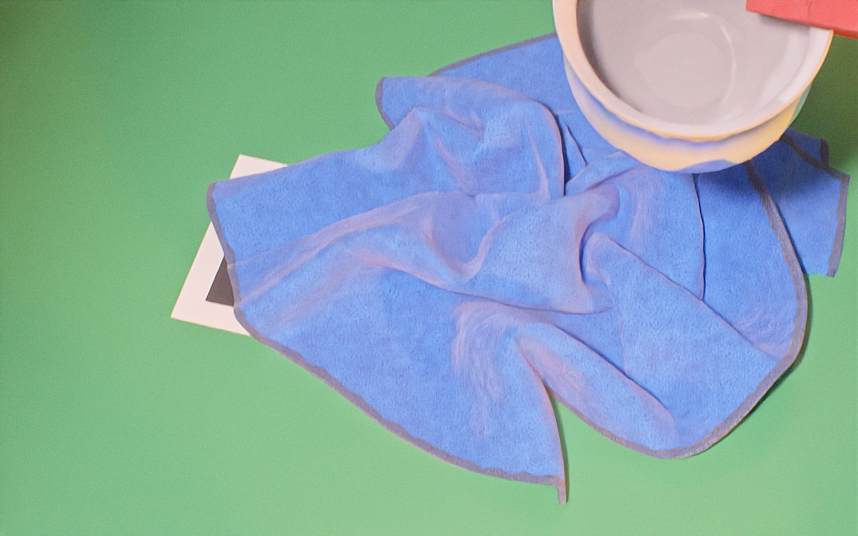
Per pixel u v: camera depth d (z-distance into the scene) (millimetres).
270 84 1019
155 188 984
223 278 953
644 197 939
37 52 1035
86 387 921
